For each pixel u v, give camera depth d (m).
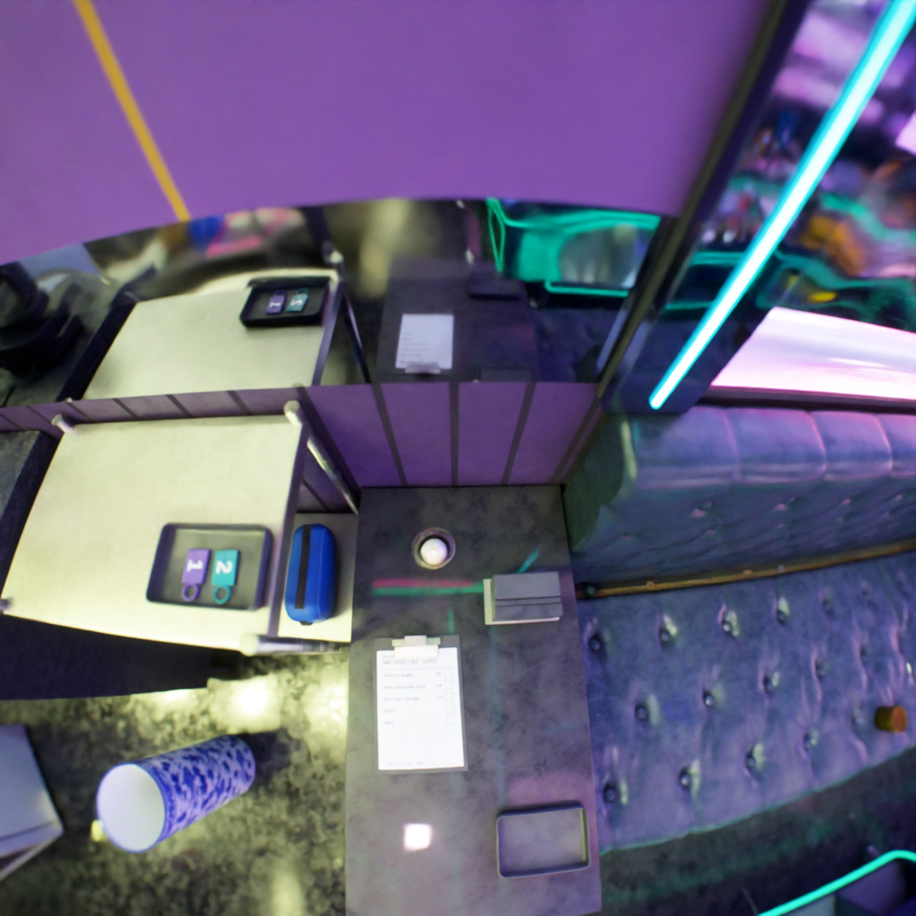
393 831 0.512
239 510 0.472
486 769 0.569
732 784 0.680
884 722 0.688
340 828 0.922
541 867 0.484
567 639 0.681
